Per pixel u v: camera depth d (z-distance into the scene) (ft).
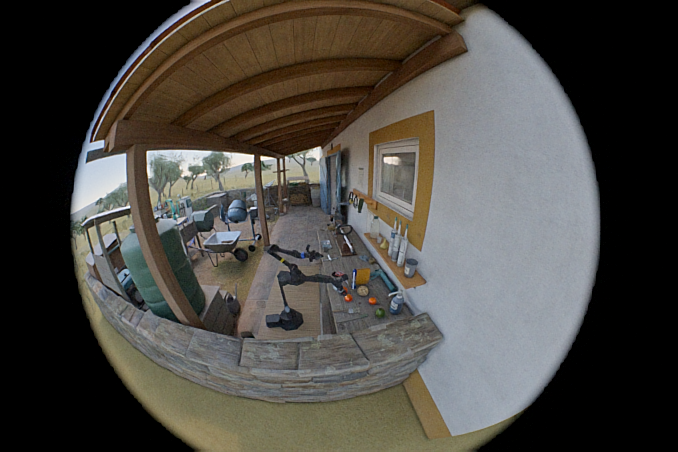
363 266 5.688
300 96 4.236
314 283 5.198
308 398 2.760
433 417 1.485
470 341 1.659
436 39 1.284
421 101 2.579
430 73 1.983
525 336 0.672
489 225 1.647
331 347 2.430
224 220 11.164
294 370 1.938
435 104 2.228
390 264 3.843
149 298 2.088
